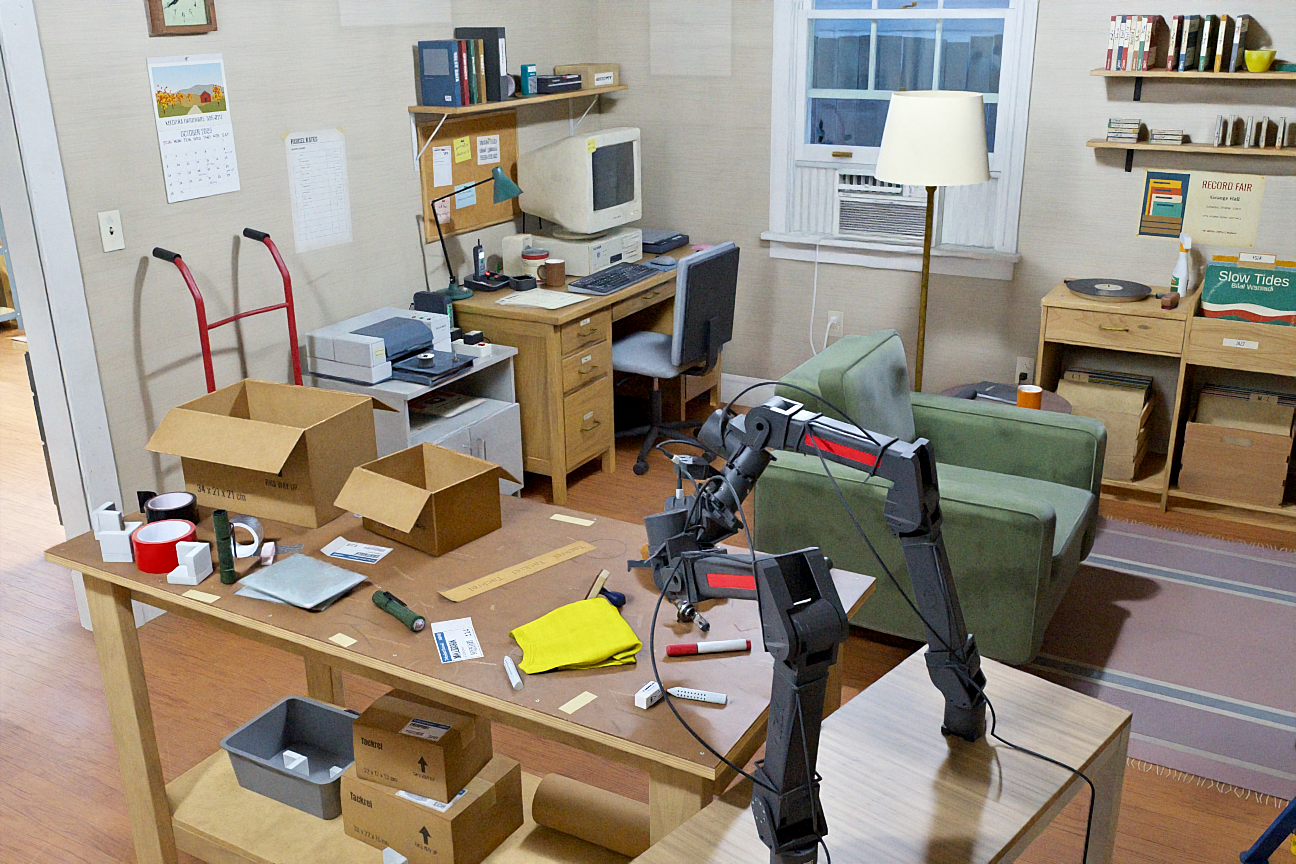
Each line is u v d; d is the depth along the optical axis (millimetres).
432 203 4571
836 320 5349
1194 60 4364
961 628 1812
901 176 3928
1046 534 3091
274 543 2332
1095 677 3429
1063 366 4935
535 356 4502
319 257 4243
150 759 2461
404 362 4145
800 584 1439
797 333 5488
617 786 2997
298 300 4189
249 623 2063
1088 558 4141
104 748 3180
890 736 1845
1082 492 3631
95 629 2386
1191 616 3751
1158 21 4336
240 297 3963
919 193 4949
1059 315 4467
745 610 2054
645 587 2138
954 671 1796
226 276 3899
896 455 1751
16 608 3920
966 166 3886
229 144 3819
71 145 3356
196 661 3591
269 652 3634
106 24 3390
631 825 2347
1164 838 2786
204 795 2599
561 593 2121
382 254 4521
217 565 2245
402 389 4015
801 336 5483
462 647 1949
